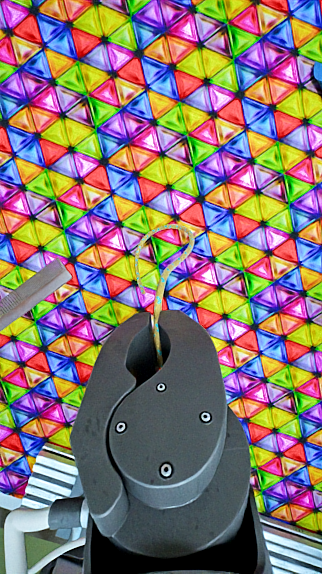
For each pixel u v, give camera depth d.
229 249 0.373
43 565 0.288
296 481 0.421
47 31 0.338
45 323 0.389
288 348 0.392
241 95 0.347
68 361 0.397
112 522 0.073
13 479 0.424
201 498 0.081
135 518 0.078
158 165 0.359
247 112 0.349
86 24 0.337
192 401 0.099
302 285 0.379
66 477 0.389
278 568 0.410
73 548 0.312
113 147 0.356
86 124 0.353
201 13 0.334
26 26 0.338
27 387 0.403
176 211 0.367
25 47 0.341
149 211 0.367
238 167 0.359
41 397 0.405
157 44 0.339
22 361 0.397
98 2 0.334
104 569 0.096
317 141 0.354
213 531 0.074
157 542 0.073
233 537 0.081
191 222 0.369
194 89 0.346
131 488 0.081
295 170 0.359
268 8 0.333
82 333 0.391
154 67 0.343
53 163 0.359
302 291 0.381
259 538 0.078
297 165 0.358
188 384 0.107
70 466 0.387
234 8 0.333
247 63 0.342
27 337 0.392
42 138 0.355
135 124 0.352
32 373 0.400
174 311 0.179
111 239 0.372
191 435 0.087
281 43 0.338
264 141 0.354
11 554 0.104
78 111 0.351
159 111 0.350
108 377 0.116
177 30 0.337
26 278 0.381
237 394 0.402
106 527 0.073
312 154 0.356
